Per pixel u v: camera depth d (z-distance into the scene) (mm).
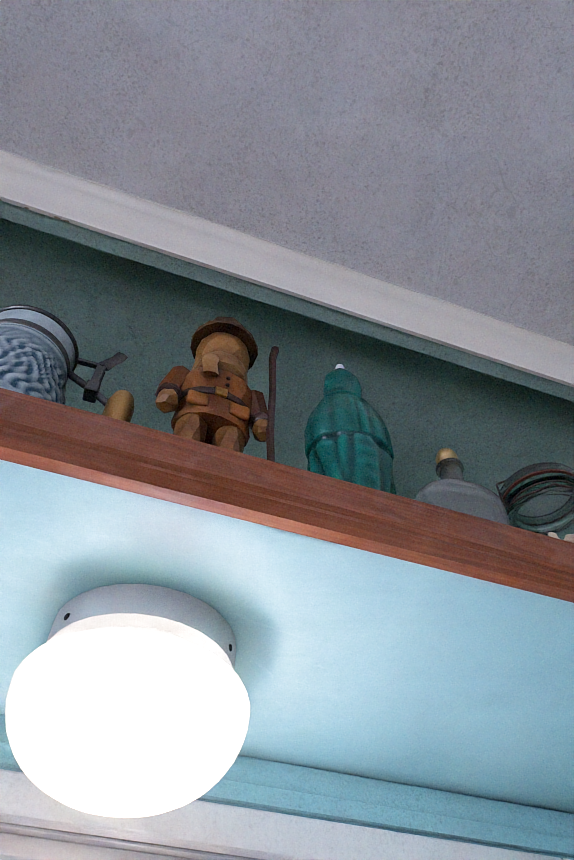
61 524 434
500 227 738
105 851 540
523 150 688
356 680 544
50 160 695
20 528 437
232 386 591
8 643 515
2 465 403
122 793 415
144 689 402
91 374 858
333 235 744
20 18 618
